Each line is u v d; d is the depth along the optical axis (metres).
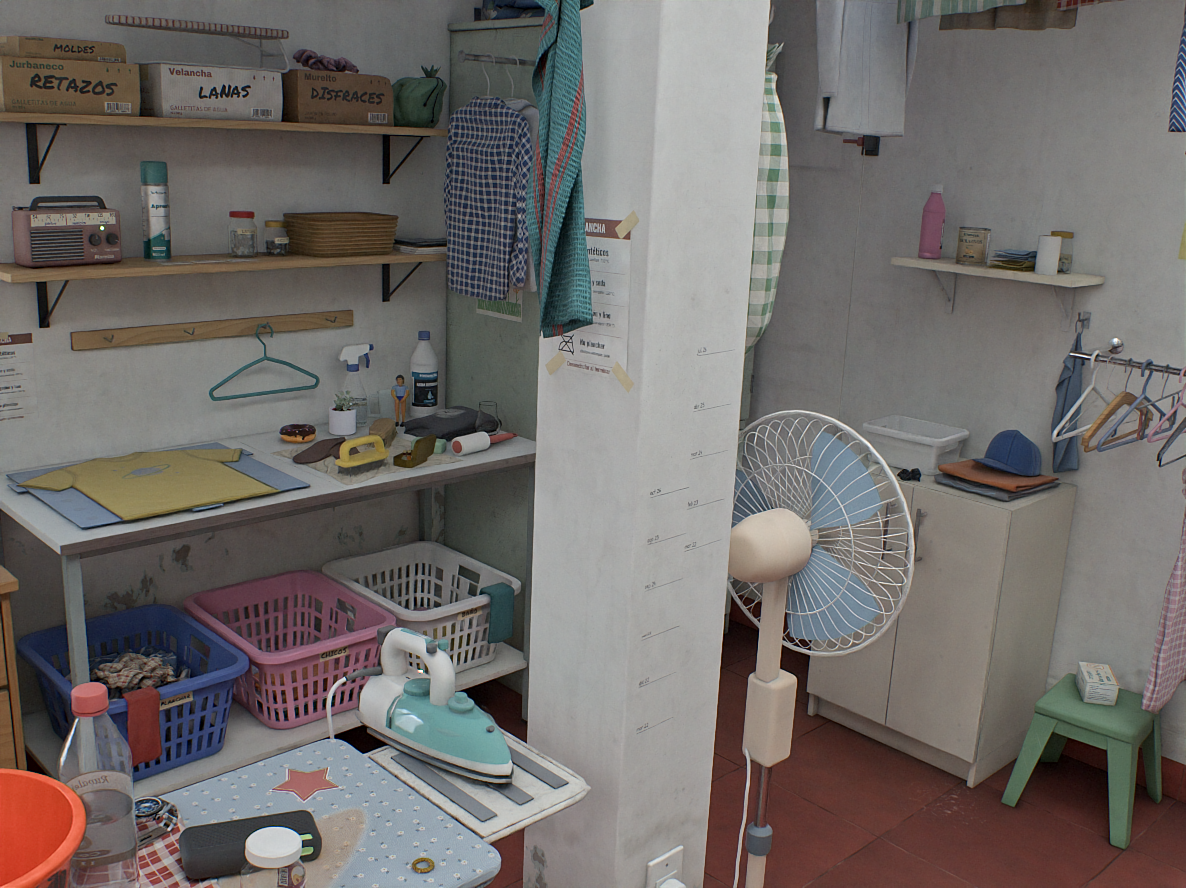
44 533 2.390
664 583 1.580
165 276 2.975
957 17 2.636
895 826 2.989
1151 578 3.123
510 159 2.997
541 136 1.428
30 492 2.623
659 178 1.408
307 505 2.711
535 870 1.783
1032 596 3.182
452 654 3.246
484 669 3.324
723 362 1.566
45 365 2.814
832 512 1.908
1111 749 2.928
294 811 1.368
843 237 3.678
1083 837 2.964
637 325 1.456
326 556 3.501
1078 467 3.229
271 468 2.885
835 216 3.688
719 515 1.631
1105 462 3.171
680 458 1.547
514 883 2.693
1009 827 2.999
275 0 3.017
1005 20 2.558
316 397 3.361
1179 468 3.028
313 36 3.113
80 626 2.424
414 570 3.630
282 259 2.979
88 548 2.369
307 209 3.213
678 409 1.523
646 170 1.408
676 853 1.723
